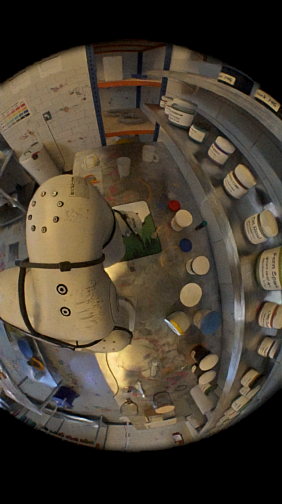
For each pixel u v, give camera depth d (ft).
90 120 2.993
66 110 2.228
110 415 2.459
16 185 4.444
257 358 0.402
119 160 2.148
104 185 2.003
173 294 1.628
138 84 0.985
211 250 1.764
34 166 3.085
